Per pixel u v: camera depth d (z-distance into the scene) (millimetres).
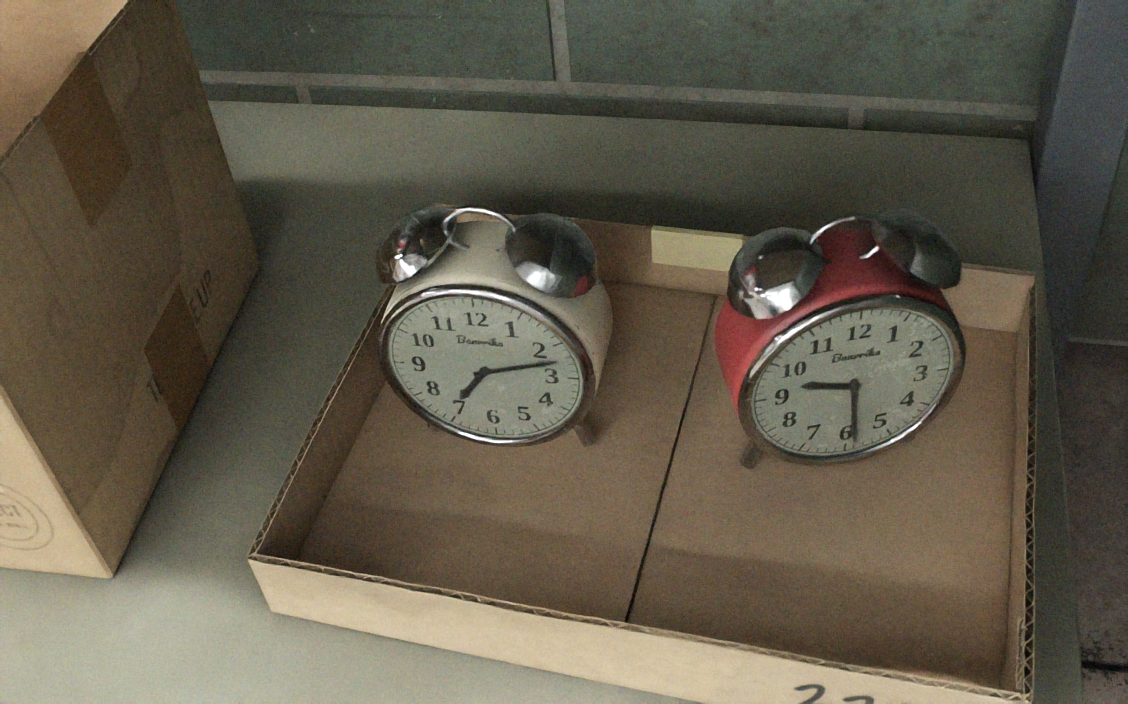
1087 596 764
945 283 481
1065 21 656
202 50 891
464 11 822
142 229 574
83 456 534
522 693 507
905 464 564
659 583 530
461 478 581
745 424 515
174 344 611
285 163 790
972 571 520
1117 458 838
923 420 532
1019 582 483
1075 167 700
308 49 871
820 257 479
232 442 621
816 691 464
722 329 523
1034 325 582
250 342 672
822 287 484
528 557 545
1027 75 767
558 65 840
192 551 574
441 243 506
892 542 534
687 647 467
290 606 534
